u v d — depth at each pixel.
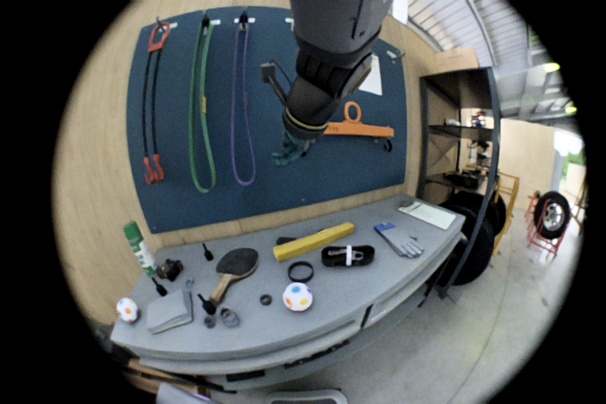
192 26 0.250
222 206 0.563
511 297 0.482
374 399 0.309
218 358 0.169
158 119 0.343
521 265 0.683
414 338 0.653
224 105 0.459
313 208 0.771
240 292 0.336
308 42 0.067
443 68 0.667
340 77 0.104
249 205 0.615
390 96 0.771
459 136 1.180
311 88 0.136
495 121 0.450
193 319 0.218
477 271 0.683
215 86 0.417
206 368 0.137
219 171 0.524
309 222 0.728
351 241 0.565
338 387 0.428
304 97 0.141
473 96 0.794
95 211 0.217
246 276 0.397
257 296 0.331
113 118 0.211
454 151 1.450
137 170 0.343
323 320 0.271
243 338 0.211
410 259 0.427
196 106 0.409
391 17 0.602
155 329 0.134
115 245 0.308
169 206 0.451
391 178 0.950
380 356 0.596
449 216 0.644
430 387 0.259
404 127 0.888
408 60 0.775
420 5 0.655
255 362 0.192
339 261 0.436
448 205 0.973
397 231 0.569
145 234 0.414
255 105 0.512
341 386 0.432
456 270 0.810
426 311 0.837
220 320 0.241
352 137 0.738
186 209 0.492
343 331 0.283
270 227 0.699
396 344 0.653
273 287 0.366
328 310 0.297
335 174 0.755
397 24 0.641
